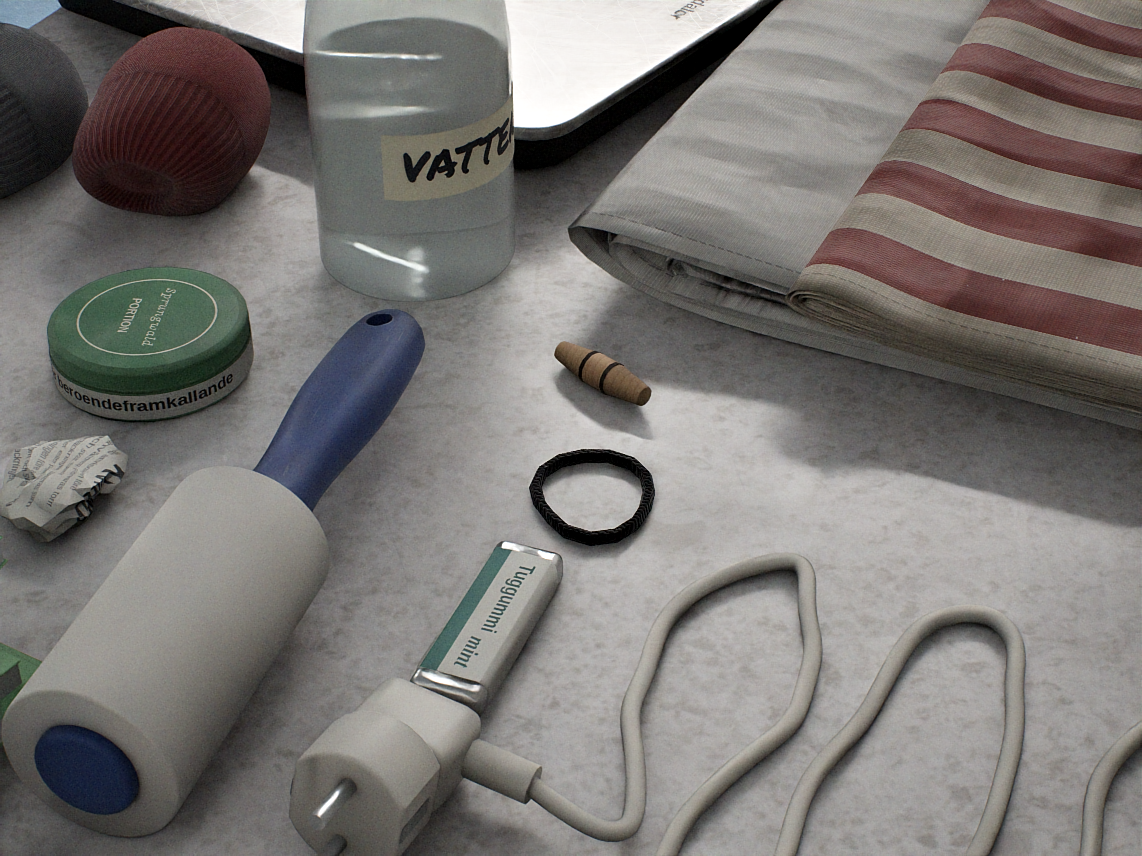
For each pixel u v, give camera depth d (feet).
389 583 2.080
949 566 2.097
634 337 2.440
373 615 2.040
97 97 2.637
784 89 2.758
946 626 2.023
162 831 1.808
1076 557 2.107
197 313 2.359
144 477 2.224
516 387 2.358
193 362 2.283
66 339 2.317
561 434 2.284
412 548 2.125
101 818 1.793
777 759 1.877
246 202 2.704
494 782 1.801
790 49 2.854
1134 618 2.030
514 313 2.484
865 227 2.417
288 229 2.647
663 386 2.358
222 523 1.892
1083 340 2.264
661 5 2.945
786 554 2.083
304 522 1.948
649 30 2.878
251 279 2.549
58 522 2.116
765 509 2.174
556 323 2.465
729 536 2.138
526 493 2.198
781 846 1.769
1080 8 2.941
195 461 2.247
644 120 2.884
